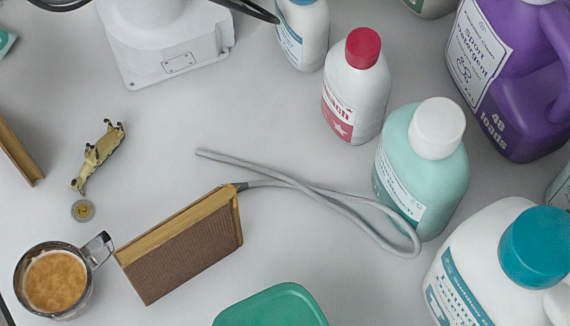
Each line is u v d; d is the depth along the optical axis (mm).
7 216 1162
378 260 1150
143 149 1191
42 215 1163
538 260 843
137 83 1213
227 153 1190
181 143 1194
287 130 1201
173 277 1088
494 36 1052
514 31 1026
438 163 977
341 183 1180
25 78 1219
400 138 993
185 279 1126
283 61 1230
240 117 1206
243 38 1240
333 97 1109
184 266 1077
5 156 1186
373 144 1196
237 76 1223
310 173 1183
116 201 1169
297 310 1011
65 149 1189
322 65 1216
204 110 1208
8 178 1177
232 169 1184
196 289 1136
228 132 1199
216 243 1075
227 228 1051
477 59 1115
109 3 1169
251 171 1183
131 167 1183
